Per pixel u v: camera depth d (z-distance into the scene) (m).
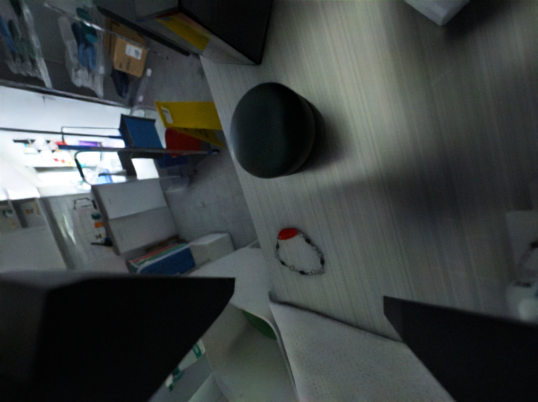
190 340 0.063
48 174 7.784
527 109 0.072
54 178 8.385
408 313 0.064
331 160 0.131
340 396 0.187
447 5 0.073
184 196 2.448
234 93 0.178
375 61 0.100
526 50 0.069
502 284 0.090
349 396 0.178
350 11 0.101
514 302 0.075
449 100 0.086
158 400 0.742
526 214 0.069
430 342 0.055
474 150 0.085
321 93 0.123
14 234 1.888
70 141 5.789
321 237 0.155
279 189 0.172
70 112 2.158
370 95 0.105
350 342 0.158
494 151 0.081
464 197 0.091
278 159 0.094
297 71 0.130
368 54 0.101
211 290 0.075
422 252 0.109
